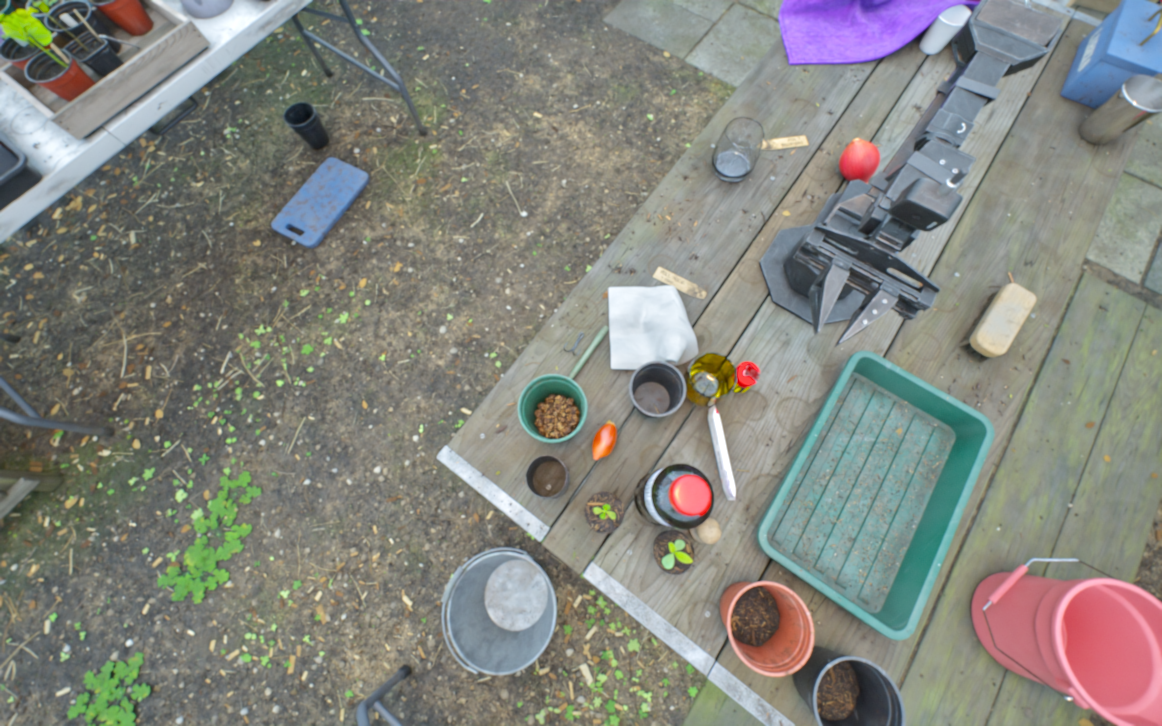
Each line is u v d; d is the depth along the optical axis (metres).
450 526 1.486
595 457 0.734
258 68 2.148
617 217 1.853
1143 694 1.120
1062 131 0.961
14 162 1.000
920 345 0.815
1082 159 0.938
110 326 1.733
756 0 2.234
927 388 0.735
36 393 1.654
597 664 1.354
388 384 1.639
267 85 2.114
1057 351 1.636
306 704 1.336
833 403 0.729
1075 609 1.319
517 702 1.328
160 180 1.949
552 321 0.843
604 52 2.143
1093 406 1.570
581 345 0.827
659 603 0.691
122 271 1.807
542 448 0.769
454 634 1.180
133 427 1.607
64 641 1.398
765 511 0.731
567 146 1.973
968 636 1.359
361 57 2.162
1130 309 1.682
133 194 1.929
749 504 0.735
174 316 1.742
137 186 1.938
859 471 0.747
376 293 1.759
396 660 1.367
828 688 0.629
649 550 0.715
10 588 1.450
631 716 1.313
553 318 0.845
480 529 1.480
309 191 1.886
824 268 0.539
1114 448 1.526
